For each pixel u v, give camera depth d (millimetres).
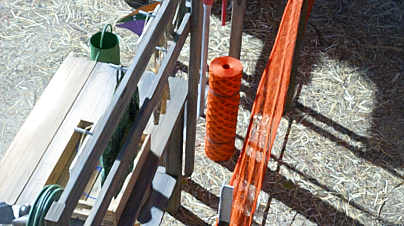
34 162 3015
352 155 4277
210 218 3908
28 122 3175
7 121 4356
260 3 5294
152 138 3138
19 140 3098
